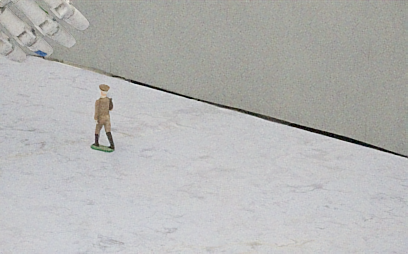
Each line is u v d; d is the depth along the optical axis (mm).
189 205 842
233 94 1089
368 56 981
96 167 914
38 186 868
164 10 1120
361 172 927
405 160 961
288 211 838
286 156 959
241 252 764
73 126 1016
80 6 1206
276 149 975
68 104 1081
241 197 862
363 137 1004
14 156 932
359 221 825
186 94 1125
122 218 813
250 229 803
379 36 967
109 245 766
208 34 1089
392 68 964
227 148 973
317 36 1012
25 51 1265
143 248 764
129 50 1167
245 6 1057
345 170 930
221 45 1083
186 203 846
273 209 841
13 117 1034
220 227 804
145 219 813
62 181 881
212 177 902
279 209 842
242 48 1070
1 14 893
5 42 912
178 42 1116
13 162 918
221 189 877
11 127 1006
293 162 945
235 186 885
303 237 793
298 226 811
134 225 802
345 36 993
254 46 1061
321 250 772
